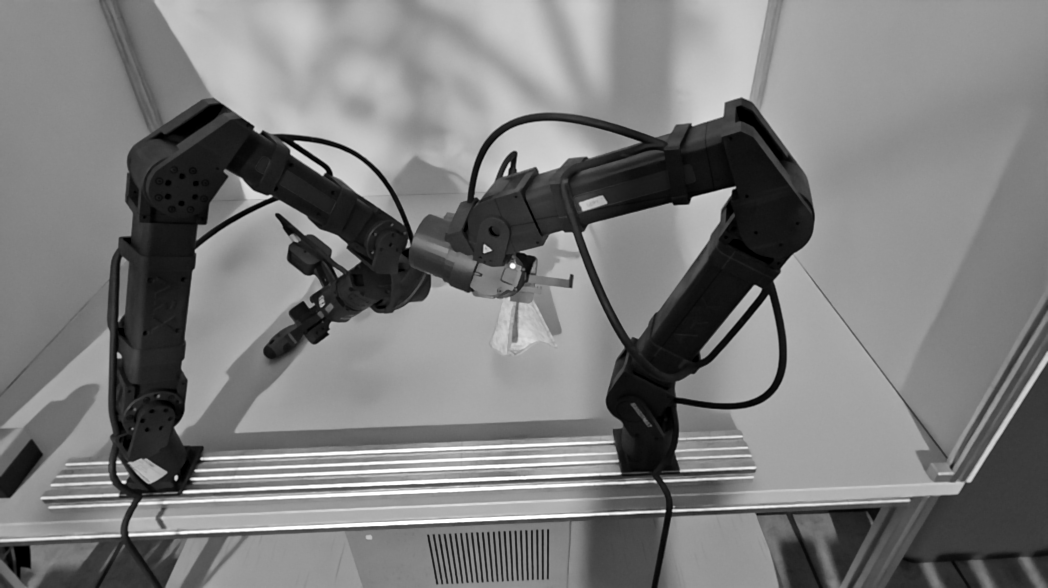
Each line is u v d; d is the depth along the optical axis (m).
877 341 0.909
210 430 0.826
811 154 1.088
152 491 0.703
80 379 0.913
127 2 1.157
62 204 1.024
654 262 1.155
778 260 0.522
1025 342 0.626
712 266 0.547
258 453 0.754
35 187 0.967
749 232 0.501
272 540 1.344
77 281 1.052
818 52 1.052
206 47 1.209
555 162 1.379
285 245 1.229
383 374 0.912
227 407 0.861
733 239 0.554
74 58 1.064
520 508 0.733
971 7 0.704
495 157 1.366
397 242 0.773
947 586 1.467
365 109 1.292
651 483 0.734
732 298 0.559
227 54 1.218
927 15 0.777
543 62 1.251
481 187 1.407
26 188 0.949
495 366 0.923
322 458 0.753
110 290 0.628
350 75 1.251
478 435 0.812
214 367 0.931
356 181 1.386
